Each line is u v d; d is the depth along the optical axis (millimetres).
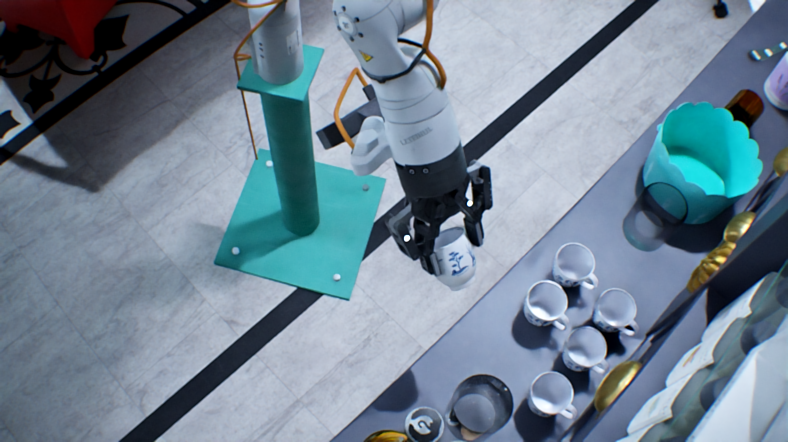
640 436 651
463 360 1049
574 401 1026
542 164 2127
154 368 1785
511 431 1002
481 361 1050
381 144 741
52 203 1988
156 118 2139
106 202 1999
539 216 2046
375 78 671
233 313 1868
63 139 2091
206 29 2312
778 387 531
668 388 734
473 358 1051
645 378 812
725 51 1368
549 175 2111
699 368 680
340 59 2273
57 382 1747
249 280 1913
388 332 1867
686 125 1196
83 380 1756
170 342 1821
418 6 637
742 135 1138
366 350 1841
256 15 1191
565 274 1110
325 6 2378
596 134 2190
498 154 2135
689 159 1233
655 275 1127
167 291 1885
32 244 1924
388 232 1999
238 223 1976
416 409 1007
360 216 2004
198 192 2028
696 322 847
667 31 2422
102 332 1820
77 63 2230
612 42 2375
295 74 1353
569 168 2126
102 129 2113
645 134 1255
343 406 1770
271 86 1357
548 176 2109
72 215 1974
